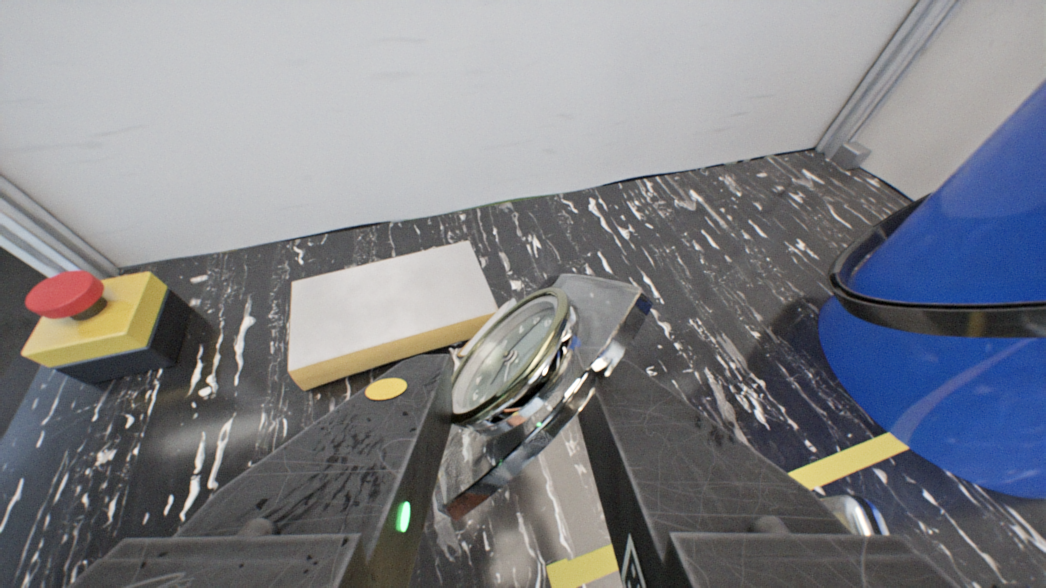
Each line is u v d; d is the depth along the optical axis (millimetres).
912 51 433
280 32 280
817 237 439
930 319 206
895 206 480
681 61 397
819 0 387
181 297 362
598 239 428
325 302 325
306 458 75
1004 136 219
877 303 245
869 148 522
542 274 392
